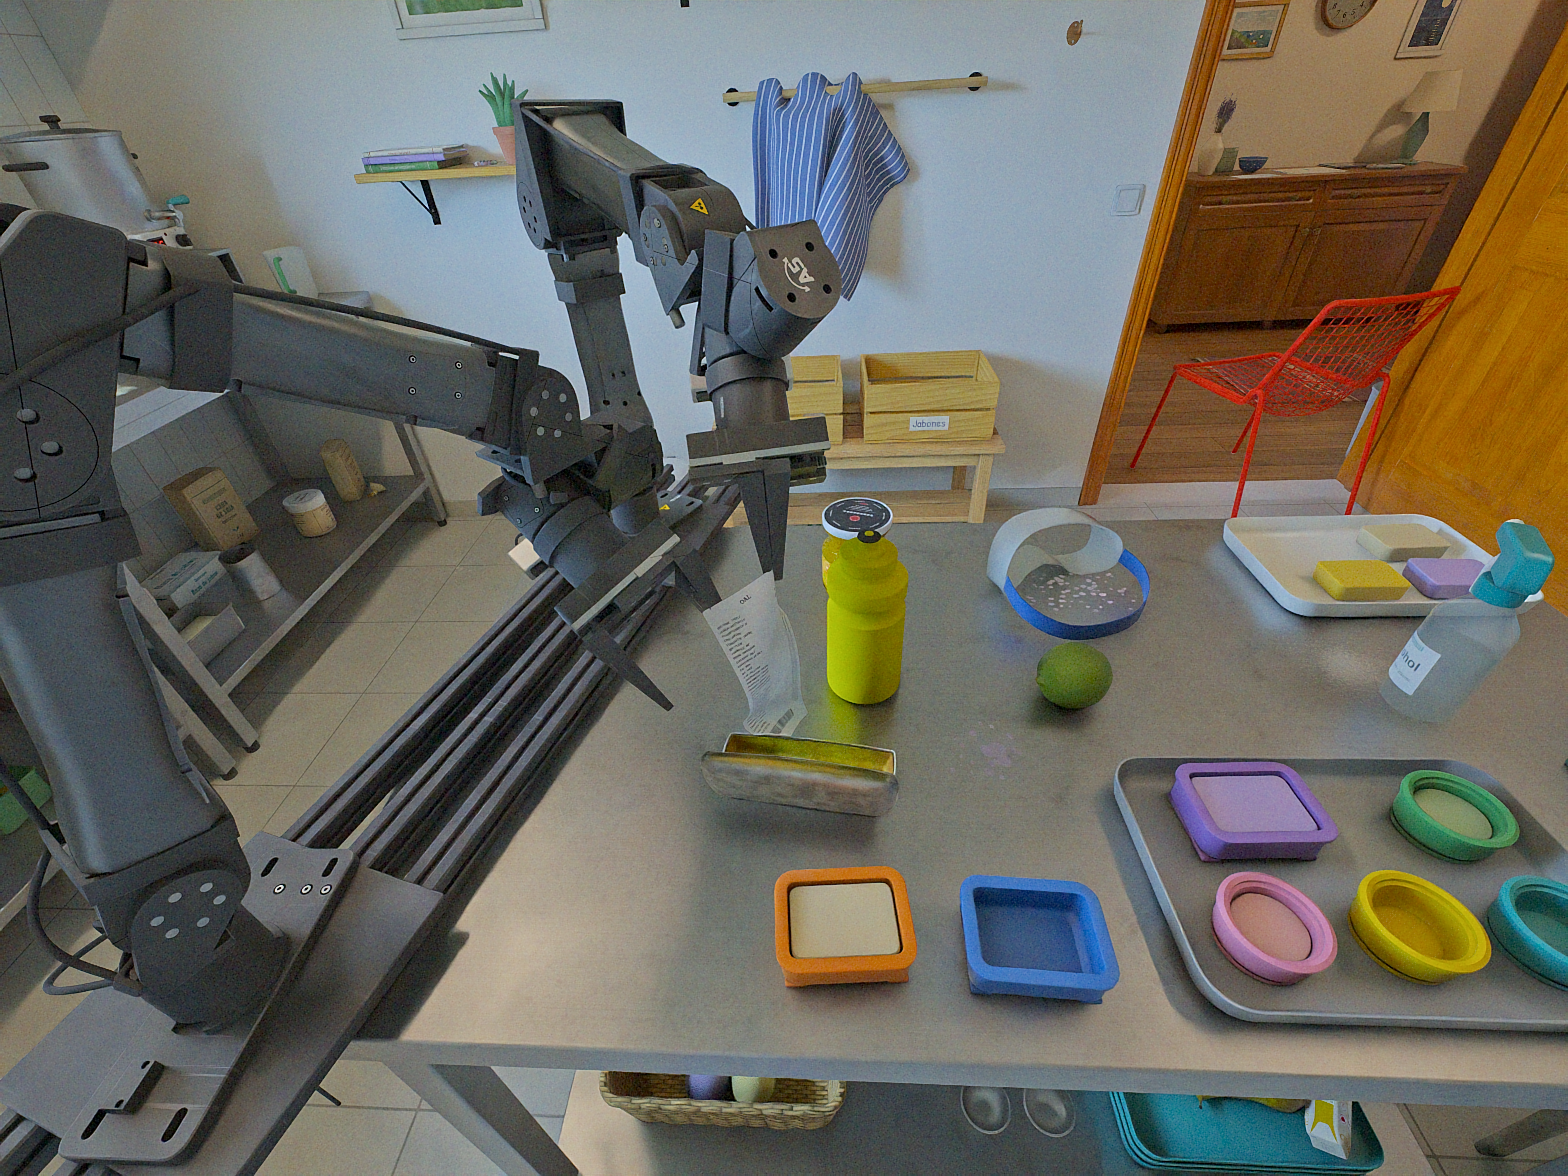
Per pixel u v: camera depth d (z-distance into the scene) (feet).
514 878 1.762
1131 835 1.743
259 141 6.643
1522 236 6.272
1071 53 5.927
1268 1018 1.371
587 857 1.799
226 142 6.662
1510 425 6.412
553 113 1.872
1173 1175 2.845
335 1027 1.387
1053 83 6.060
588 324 2.273
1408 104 11.837
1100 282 7.042
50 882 5.038
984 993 1.475
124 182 5.829
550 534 1.592
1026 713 2.122
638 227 1.625
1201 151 12.386
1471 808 1.690
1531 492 6.229
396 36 6.089
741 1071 1.466
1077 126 6.243
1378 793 1.820
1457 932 1.458
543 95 6.302
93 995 1.463
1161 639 2.361
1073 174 6.474
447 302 7.498
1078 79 6.034
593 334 2.287
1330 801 1.809
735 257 1.374
